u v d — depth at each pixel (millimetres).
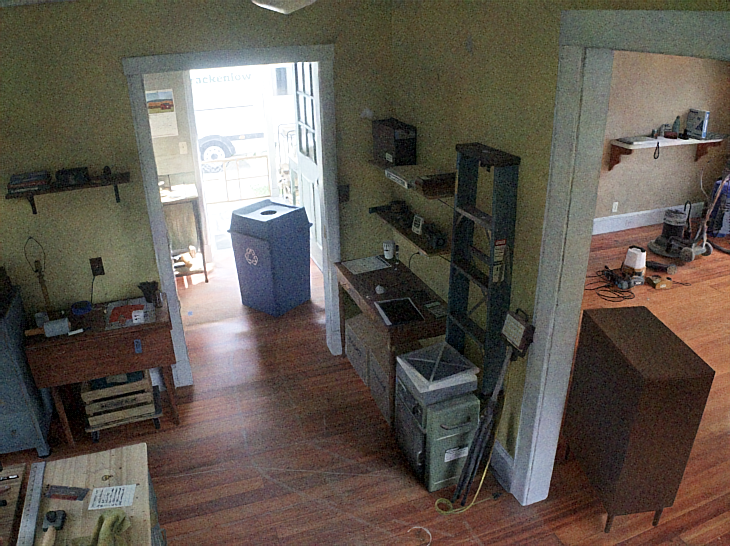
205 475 3056
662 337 2460
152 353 3156
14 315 3017
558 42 2032
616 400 2427
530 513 2738
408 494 2896
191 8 2994
